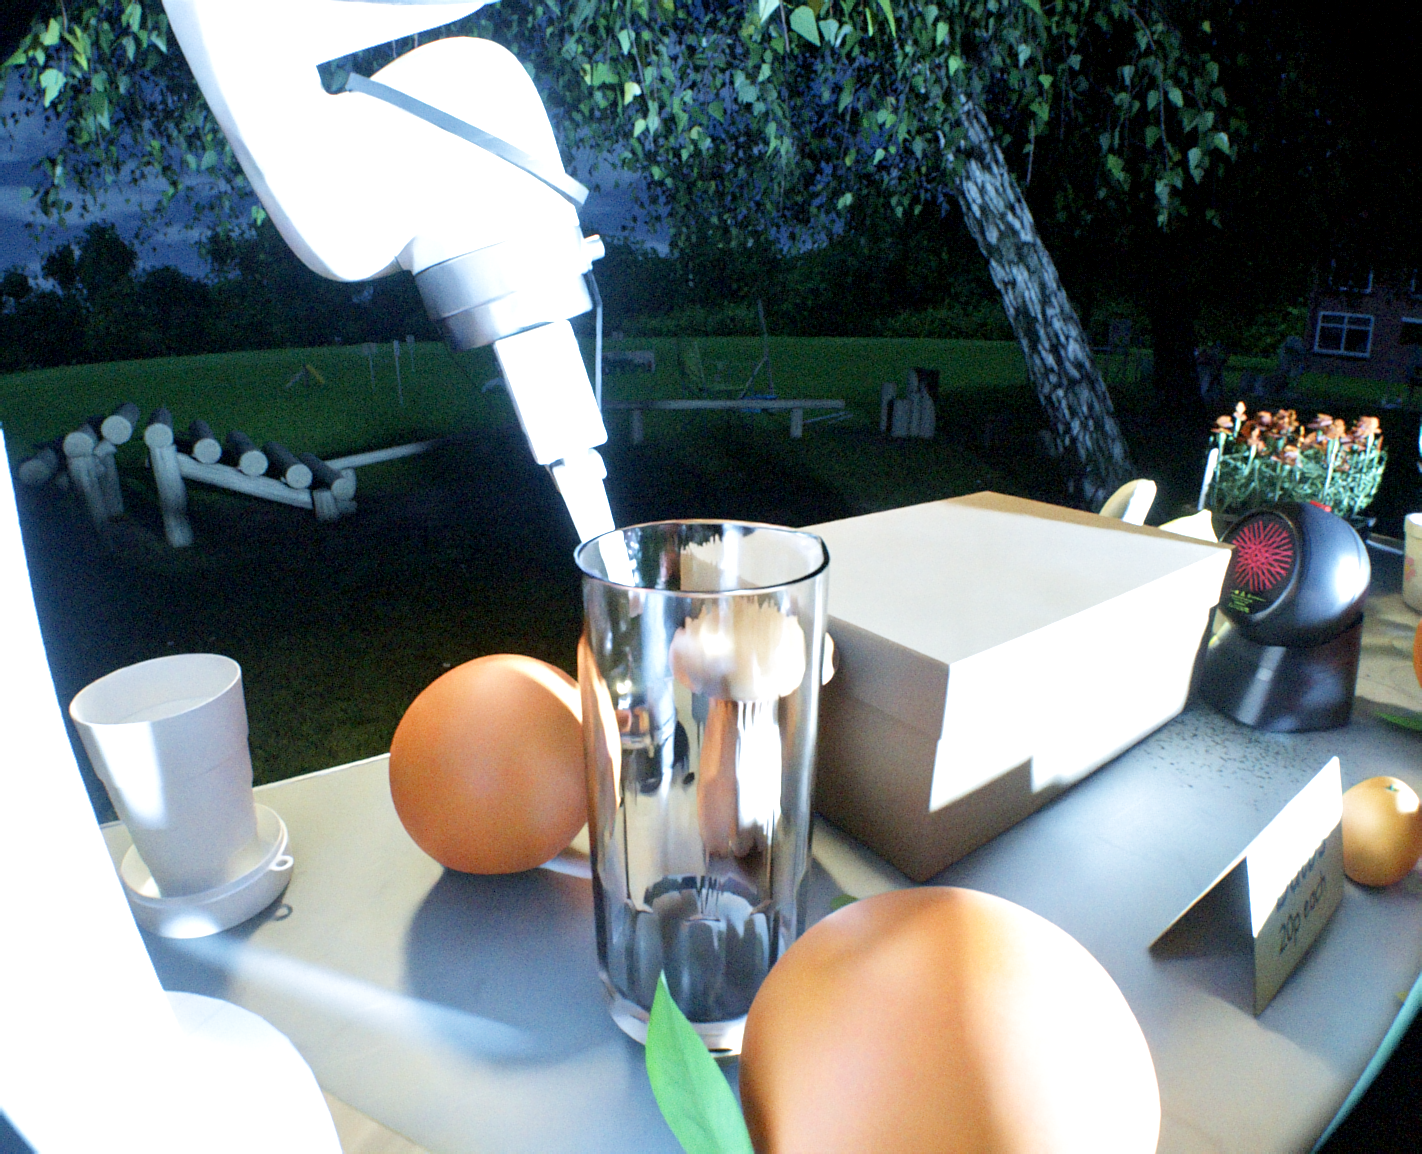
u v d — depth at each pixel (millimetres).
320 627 2494
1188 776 409
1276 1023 246
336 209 274
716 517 3900
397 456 4977
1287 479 772
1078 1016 140
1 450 96
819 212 3533
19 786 92
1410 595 647
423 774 291
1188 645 451
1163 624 406
